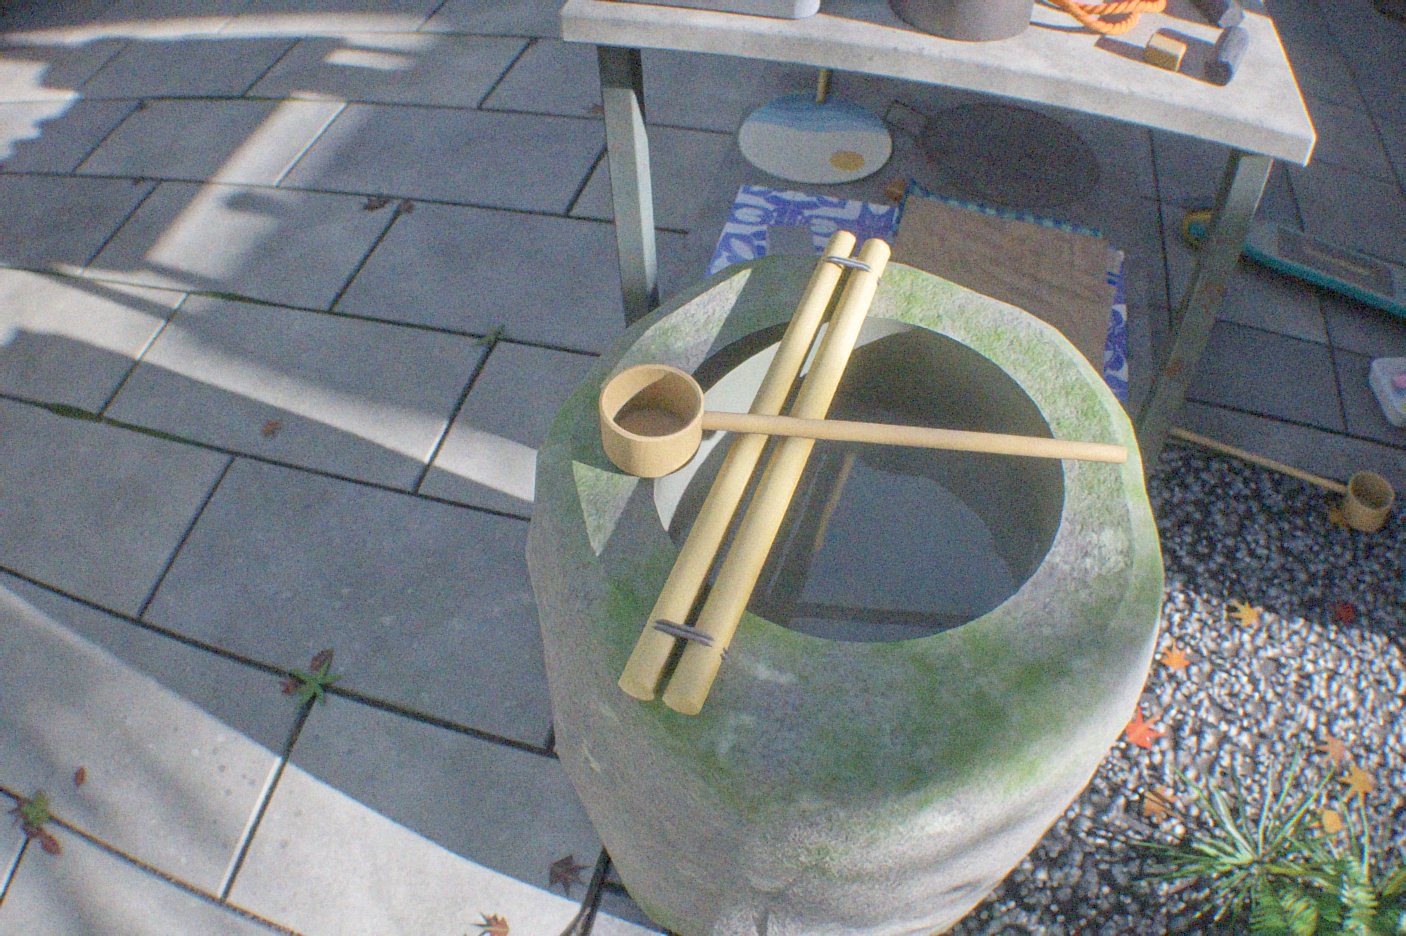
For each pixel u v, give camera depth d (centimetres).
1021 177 141.3
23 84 233.1
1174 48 77.7
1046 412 70.9
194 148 199.2
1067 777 63.2
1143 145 187.7
